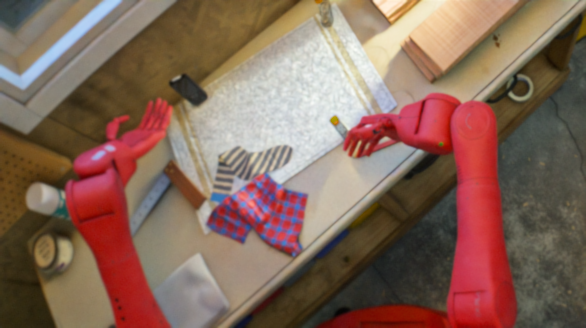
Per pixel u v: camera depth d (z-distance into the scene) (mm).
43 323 1250
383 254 1859
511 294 756
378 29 1262
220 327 950
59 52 825
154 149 1128
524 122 2083
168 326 784
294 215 1059
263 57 1230
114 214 710
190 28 1068
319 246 1036
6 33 772
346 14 1284
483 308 709
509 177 1984
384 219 1727
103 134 1041
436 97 896
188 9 1028
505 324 712
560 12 1273
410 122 912
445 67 1131
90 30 852
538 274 1817
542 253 1851
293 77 1204
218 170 1099
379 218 1729
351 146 1010
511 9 1202
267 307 1588
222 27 1147
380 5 1249
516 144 2043
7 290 1036
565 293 1782
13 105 778
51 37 841
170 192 1081
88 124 985
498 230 794
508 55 1224
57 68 835
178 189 1065
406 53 1221
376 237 1700
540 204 1934
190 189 1064
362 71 1208
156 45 1017
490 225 788
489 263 746
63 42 835
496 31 1253
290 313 1581
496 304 707
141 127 953
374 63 1221
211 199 1069
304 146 1127
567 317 1743
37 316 1205
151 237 1032
